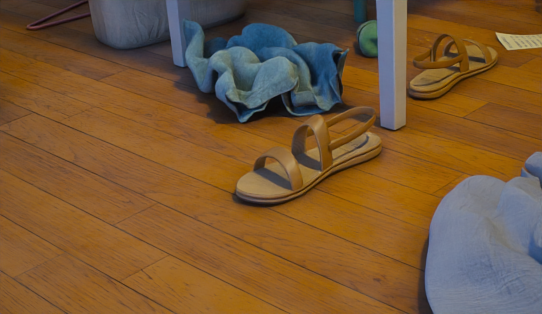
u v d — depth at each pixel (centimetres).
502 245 107.5
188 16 183.2
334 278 115.3
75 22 219.3
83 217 133.3
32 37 211.2
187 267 119.7
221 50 166.9
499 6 210.3
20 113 170.4
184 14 182.3
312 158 142.3
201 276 117.6
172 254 122.8
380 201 132.1
